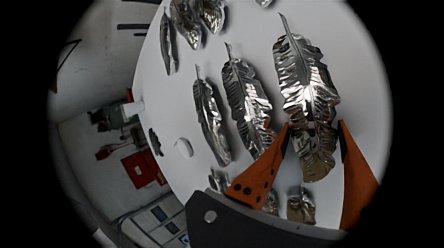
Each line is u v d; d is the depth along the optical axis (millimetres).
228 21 104
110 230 1112
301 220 88
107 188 1541
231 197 53
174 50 190
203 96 141
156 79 288
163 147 455
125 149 2036
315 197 93
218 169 212
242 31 100
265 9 74
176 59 189
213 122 141
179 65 192
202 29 131
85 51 433
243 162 160
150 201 2169
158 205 2234
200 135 214
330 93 54
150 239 1749
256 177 56
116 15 364
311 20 54
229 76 108
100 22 326
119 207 1594
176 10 118
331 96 54
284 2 60
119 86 1398
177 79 210
